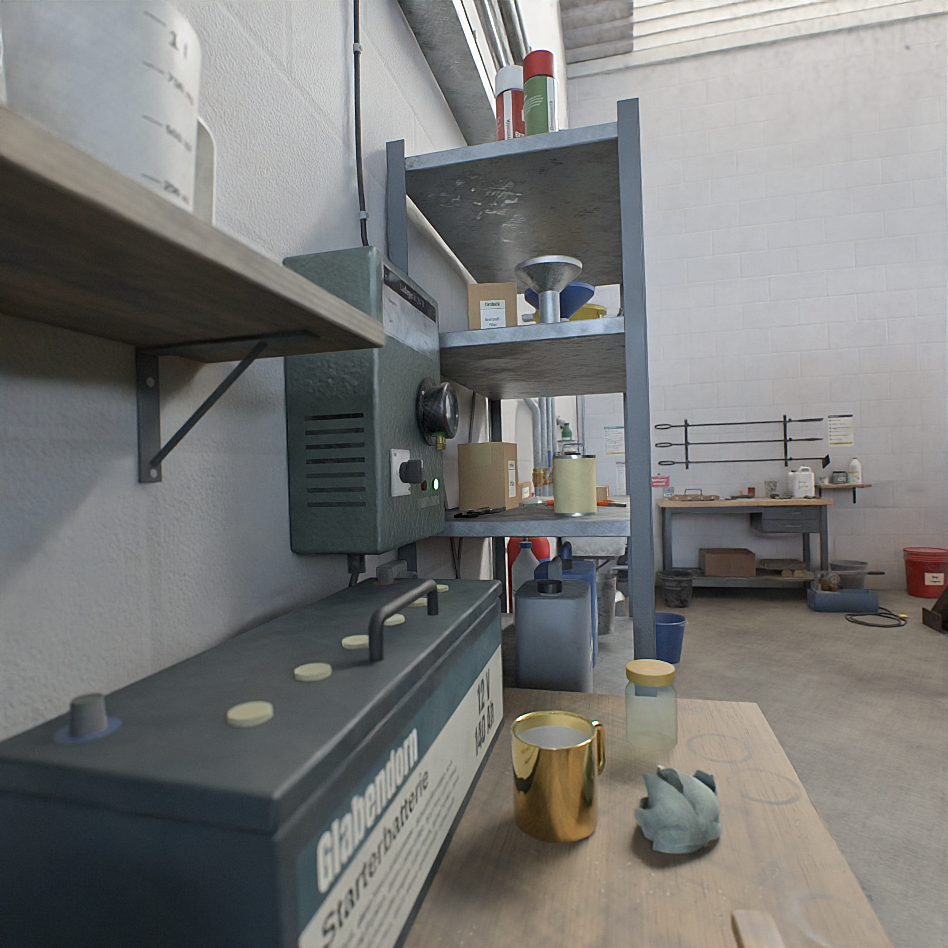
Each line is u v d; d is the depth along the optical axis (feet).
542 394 5.652
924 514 16.958
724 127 18.220
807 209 17.654
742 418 18.195
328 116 2.820
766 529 16.262
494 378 4.564
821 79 17.501
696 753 2.191
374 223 3.336
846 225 17.390
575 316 4.966
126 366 1.617
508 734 2.405
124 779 0.921
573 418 17.394
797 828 1.713
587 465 3.463
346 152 3.004
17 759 0.984
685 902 1.438
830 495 17.590
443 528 3.059
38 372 1.365
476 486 4.197
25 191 0.741
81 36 1.020
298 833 0.913
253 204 2.212
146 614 1.661
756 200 18.015
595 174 3.525
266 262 1.175
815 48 17.529
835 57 17.394
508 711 2.635
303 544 2.364
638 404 3.101
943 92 16.686
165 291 1.167
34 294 1.152
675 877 1.529
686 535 18.653
